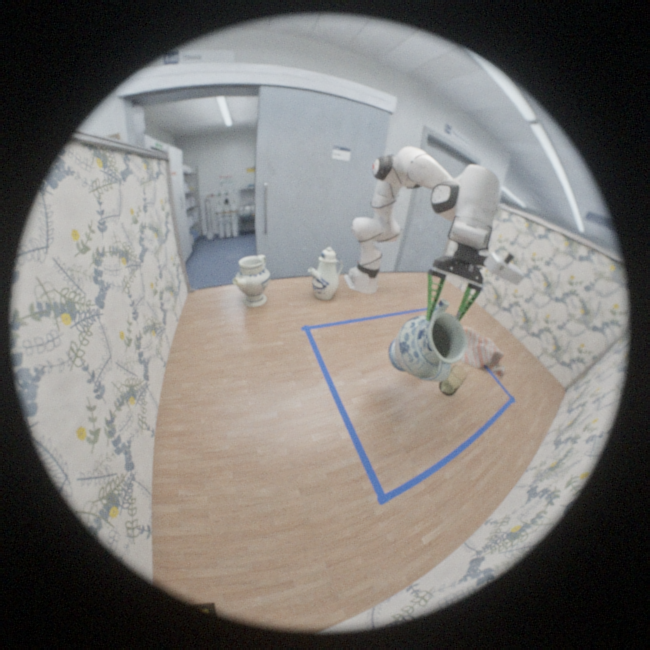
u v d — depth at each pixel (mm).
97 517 121
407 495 350
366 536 277
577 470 158
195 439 416
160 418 433
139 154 337
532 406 520
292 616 138
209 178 3450
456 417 522
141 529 186
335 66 783
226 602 141
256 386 580
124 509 177
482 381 638
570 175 1070
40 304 127
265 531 275
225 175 3535
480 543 194
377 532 284
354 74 847
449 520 282
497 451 408
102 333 274
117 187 284
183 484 317
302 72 741
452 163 1658
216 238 4322
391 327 862
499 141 1370
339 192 1491
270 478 377
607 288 363
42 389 116
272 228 1533
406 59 677
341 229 1724
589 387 355
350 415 533
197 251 3599
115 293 330
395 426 508
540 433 421
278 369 640
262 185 1280
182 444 396
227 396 538
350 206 1601
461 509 298
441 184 338
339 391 595
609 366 302
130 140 697
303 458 427
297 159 1221
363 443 468
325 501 345
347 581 198
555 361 644
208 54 522
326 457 434
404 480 383
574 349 539
